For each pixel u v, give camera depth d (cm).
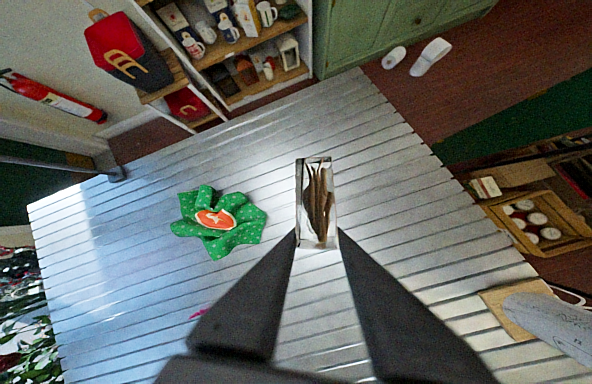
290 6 92.9
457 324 32.9
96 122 129.2
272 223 42.9
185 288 42.9
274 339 7.3
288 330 37.6
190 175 47.5
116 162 158.0
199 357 5.6
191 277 44.3
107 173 48.2
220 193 45.2
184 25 90.5
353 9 87.6
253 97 139.6
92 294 47.1
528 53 114.1
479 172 102.1
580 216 93.7
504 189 105.0
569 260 95.1
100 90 118.7
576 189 88.9
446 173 37.1
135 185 50.1
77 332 46.1
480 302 32.8
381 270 10.1
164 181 48.6
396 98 124.1
